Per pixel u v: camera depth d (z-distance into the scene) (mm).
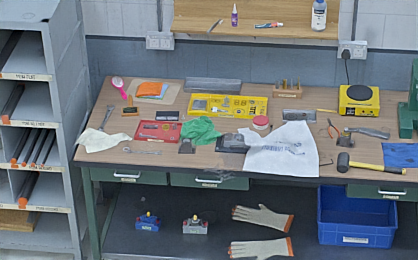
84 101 4933
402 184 4168
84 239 5182
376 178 4171
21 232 5064
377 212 4973
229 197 5120
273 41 4680
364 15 4526
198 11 4604
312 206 5044
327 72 4749
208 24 4558
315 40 4645
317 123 4529
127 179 4401
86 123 5007
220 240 4836
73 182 4797
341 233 4722
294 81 4808
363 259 4699
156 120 4570
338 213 4985
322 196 4962
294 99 4706
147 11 4668
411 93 4428
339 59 4693
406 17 4503
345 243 4766
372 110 4527
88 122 4574
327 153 4330
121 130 4513
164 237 4863
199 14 4614
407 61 4650
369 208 4966
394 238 4822
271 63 4759
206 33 4512
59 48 4384
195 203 5084
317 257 4717
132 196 5144
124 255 4764
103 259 5047
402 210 5003
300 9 4525
